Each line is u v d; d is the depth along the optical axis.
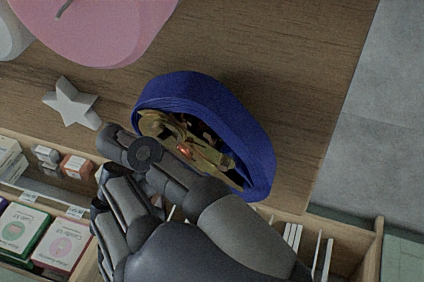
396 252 1.508
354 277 1.759
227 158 0.305
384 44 1.122
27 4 0.173
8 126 0.450
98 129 0.399
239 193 0.346
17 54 0.233
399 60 1.140
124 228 0.174
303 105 0.296
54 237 1.603
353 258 1.727
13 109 0.423
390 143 1.358
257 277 0.148
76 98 0.362
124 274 0.171
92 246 1.525
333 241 1.686
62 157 1.918
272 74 0.285
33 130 0.439
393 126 1.305
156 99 0.278
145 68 0.320
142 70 0.323
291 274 0.154
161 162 0.185
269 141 0.314
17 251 1.564
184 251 0.156
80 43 0.179
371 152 1.413
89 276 1.551
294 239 1.646
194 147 0.306
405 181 1.457
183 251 0.156
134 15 0.158
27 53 0.353
